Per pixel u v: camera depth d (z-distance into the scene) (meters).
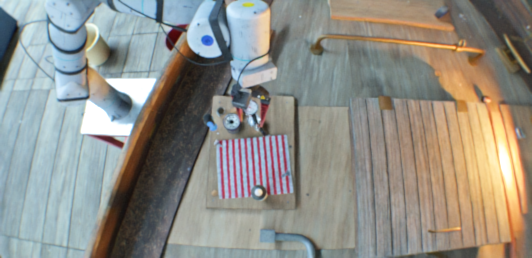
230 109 1.084
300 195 0.996
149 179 1.030
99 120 1.155
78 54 0.654
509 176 0.998
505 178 0.968
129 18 2.039
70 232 1.510
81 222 1.533
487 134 0.949
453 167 0.910
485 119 0.970
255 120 0.815
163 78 1.004
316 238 0.945
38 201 1.568
